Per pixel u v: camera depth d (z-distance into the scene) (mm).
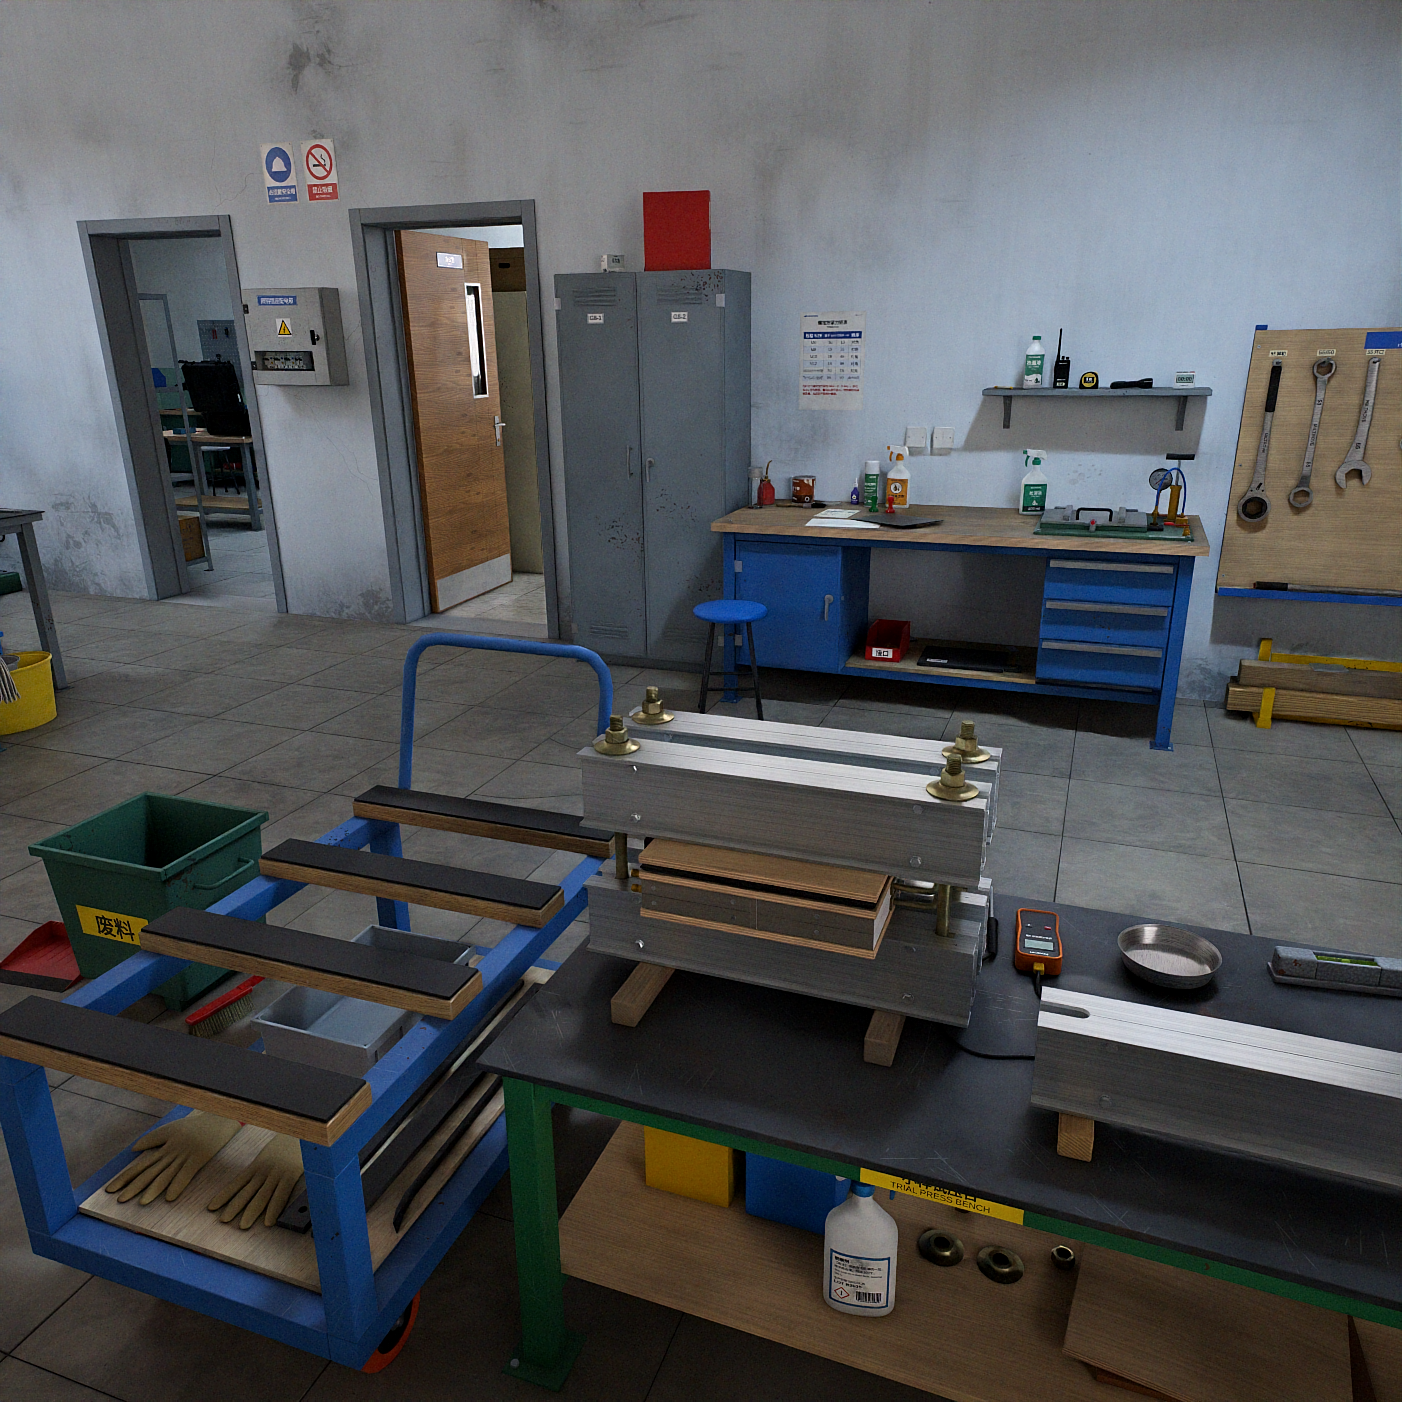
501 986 1791
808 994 1605
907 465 4866
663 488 4907
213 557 8019
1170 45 4069
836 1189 1728
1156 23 4064
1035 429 4632
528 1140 1580
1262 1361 1517
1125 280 4347
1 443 6784
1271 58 3978
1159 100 4131
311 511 6114
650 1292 1657
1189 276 4267
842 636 4580
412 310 5815
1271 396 4224
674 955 1690
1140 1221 1253
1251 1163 1338
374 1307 1544
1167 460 4491
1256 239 4156
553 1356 1717
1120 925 1861
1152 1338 1549
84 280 6172
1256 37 3975
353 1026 2167
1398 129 3915
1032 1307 1627
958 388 4691
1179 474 4491
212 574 7450
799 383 4923
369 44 5157
